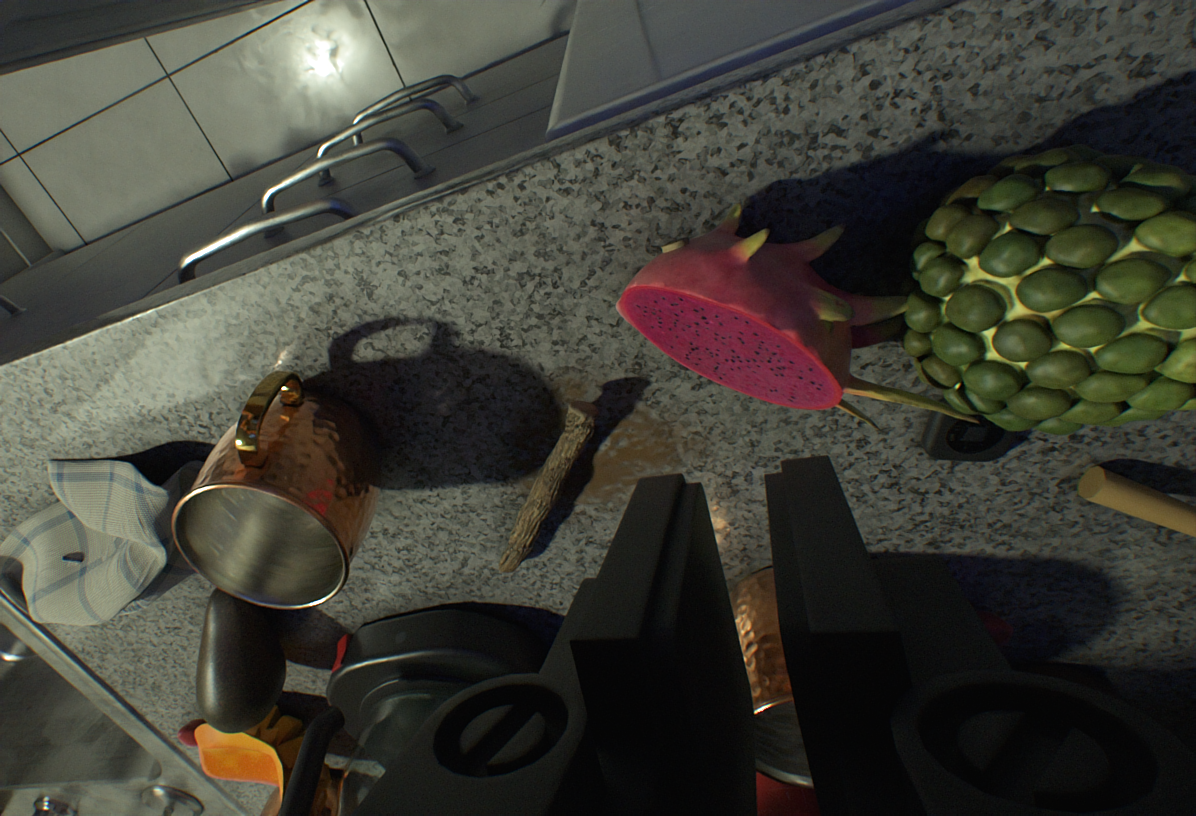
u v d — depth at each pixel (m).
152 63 1.224
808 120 0.274
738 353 0.275
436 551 0.452
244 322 0.374
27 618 0.576
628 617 0.050
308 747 0.412
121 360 0.404
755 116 0.276
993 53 0.252
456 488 0.417
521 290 0.336
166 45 1.202
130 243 1.021
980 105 0.262
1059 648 0.410
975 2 0.244
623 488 0.395
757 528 0.396
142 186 1.363
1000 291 0.222
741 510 0.391
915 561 0.063
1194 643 0.391
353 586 0.487
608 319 0.337
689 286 0.249
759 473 0.374
